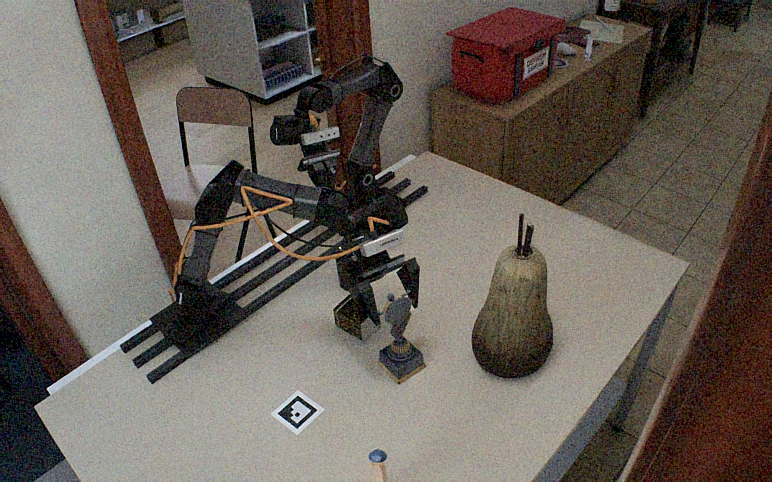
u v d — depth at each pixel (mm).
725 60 4751
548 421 1182
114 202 1588
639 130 3744
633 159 3461
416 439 1169
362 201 1718
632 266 1533
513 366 1236
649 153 3512
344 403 1247
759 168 170
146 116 4296
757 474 223
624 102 3180
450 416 1208
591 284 1489
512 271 1140
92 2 1280
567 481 1900
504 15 2436
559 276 1519
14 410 2201
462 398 1242
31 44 1222
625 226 2957
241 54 4081
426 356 1337
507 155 2359
